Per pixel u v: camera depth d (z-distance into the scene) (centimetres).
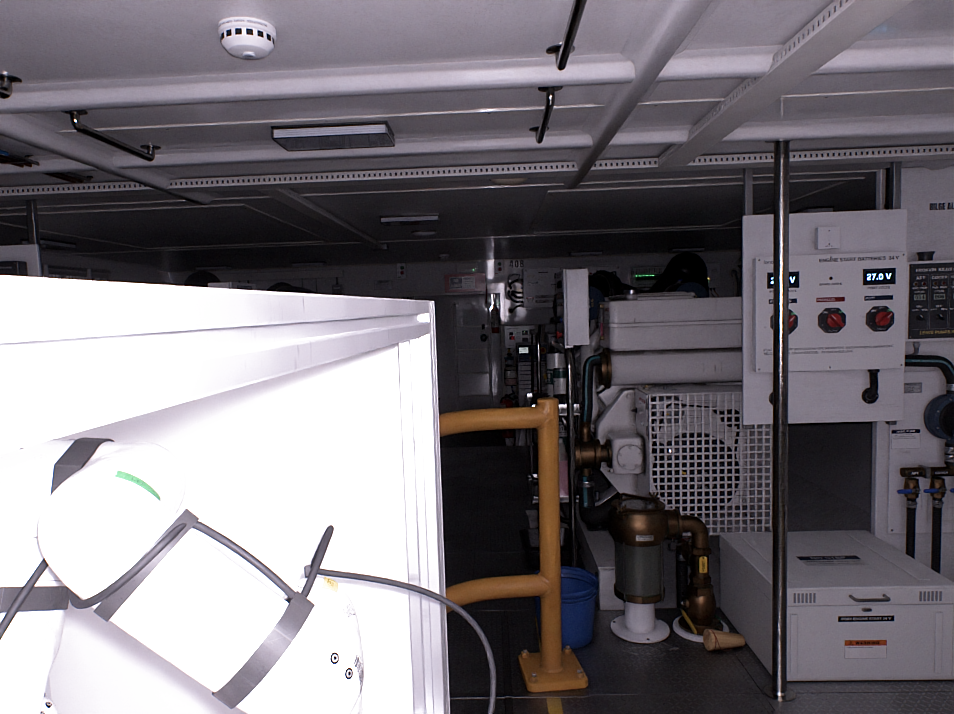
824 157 242.1
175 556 45.9
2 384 15.2
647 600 276.6
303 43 131.6
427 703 84.4
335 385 85.2
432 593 66.9
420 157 233.2
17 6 112.1
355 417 85.3
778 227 224.0
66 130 185.0
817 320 263.8
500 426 243.2
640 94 157.5
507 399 709.5
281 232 430.8
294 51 135.4
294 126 186.6
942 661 243.0
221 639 46.3
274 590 88.4
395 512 85.9
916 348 285.3
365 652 87.9
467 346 868.7
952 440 283.9
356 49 135.5
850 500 437.6
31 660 50.7
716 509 331.8
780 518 231.7
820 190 334.1
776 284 226.0
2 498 51.6
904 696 234.6
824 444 512.5
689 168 250.1
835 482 465.1
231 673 46.8
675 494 331.7
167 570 45.5
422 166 247.9
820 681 245.5
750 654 265.9
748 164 246.5
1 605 50.8
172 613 45.5
